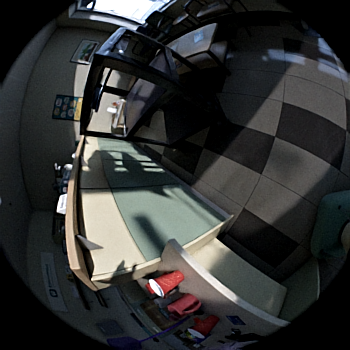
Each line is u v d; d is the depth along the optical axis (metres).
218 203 1.034
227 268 0.560
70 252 0.183
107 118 2.387
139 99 0.792
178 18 0.795
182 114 1.134
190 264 0.301
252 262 0.695
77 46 1.000
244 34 0.657
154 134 1.867
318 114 0.382
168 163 1.578
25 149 1.163
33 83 0.728
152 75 0.413
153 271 0.434
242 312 0.123
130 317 0.726
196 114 1.004
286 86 0.542
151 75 0.412
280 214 0.623
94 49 1.313
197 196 1.118
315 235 0.319
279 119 0.646
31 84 0.695
